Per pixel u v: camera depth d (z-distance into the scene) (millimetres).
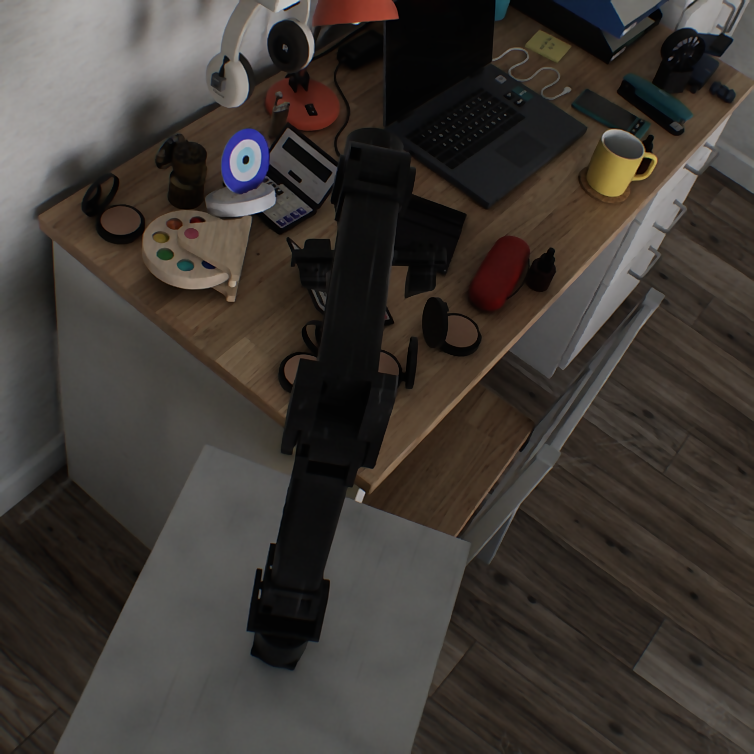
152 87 1599
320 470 944
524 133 1882
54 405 1920
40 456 1963
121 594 1913
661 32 2279
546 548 2209
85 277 1538
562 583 2161
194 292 1485
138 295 1457
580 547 2230
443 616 1244
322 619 1104
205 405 1522
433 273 1172
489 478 1749
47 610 1853
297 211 1629
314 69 1889
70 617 1856
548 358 2486
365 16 1492
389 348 1504
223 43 1388
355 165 986
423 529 1318
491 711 1937
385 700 1156
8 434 1834
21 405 1817
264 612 1089
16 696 1731
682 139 2022
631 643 2102
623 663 2067
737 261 2986
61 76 1398
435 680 1954
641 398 2553
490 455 1780
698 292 2857
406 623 1226
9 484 1912
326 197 1635
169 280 1446
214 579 1204
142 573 1185
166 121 1689
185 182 1555
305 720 1118
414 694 1169
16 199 1473
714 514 2371
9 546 1915
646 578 2215
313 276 1163
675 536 2305
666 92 2029
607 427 2467
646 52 2206
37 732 1700
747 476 2468
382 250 951
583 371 1680
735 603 2222
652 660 2086
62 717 1730
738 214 3134
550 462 1289
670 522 2328
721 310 2832
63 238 1494
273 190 1561
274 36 1506
